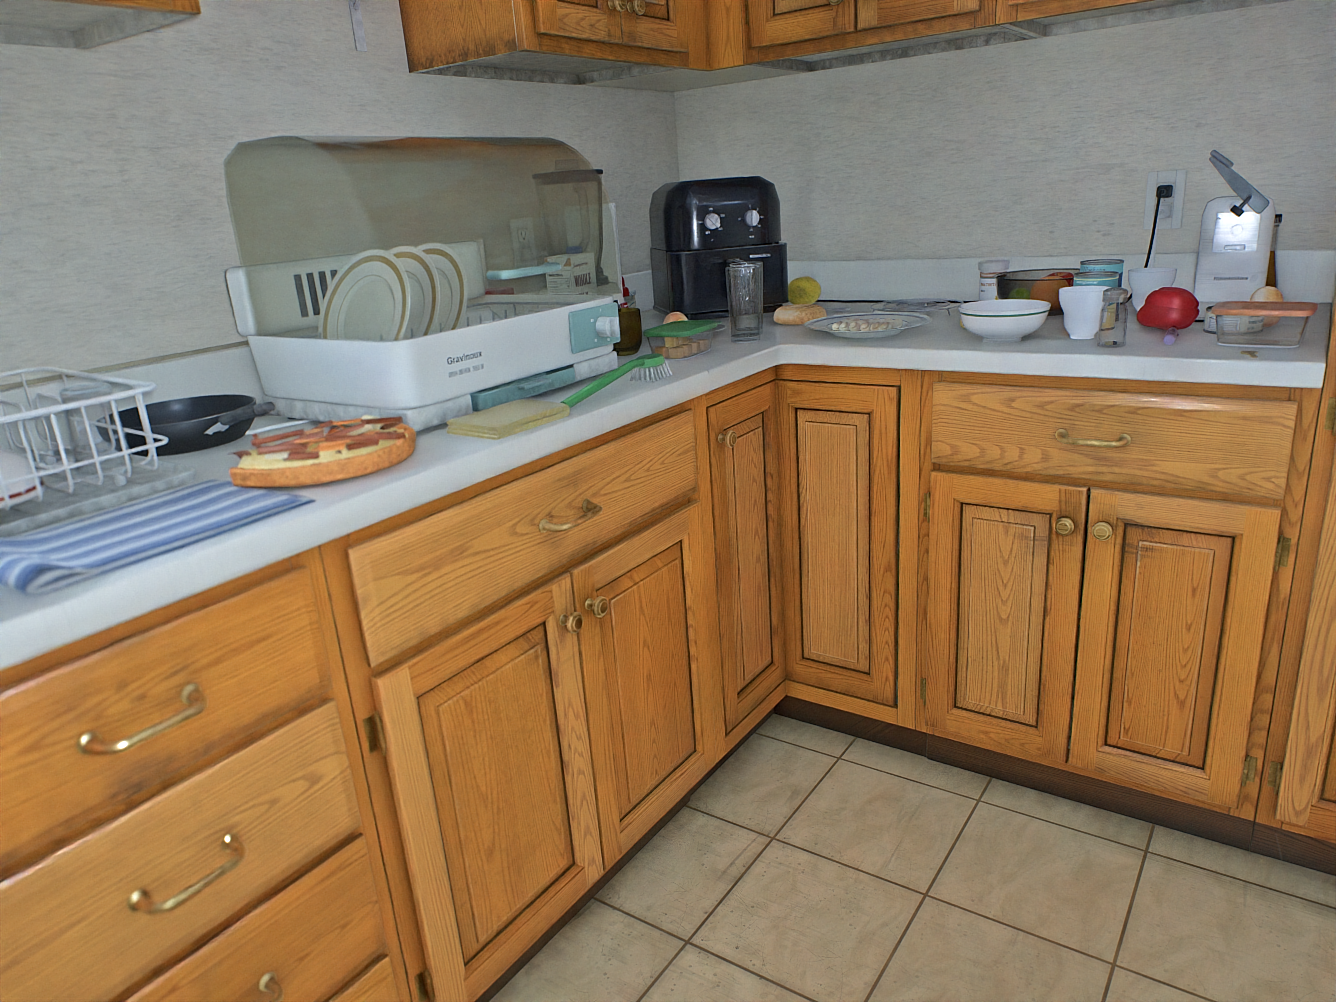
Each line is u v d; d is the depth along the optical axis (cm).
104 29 125.5
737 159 242.7
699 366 162.9
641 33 182.5
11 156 126.4
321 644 103.3
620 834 156.9
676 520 158.9
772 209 210.2
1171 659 156.7
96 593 81.3
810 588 196.8
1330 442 136.3
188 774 93.9
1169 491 150.8
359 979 114.7
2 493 98.7
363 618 107.9
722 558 177.7
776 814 187.4
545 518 130.9
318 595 104.0
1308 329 155.2
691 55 200.4
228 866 92.5
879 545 184.1
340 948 110.4
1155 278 176.7
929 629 181.1
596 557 142.3
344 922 110.4
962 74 205.7
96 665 83.6
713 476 171.3
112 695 84.8
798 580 198.6
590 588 141.5
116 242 138.7
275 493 103.1
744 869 173.0
